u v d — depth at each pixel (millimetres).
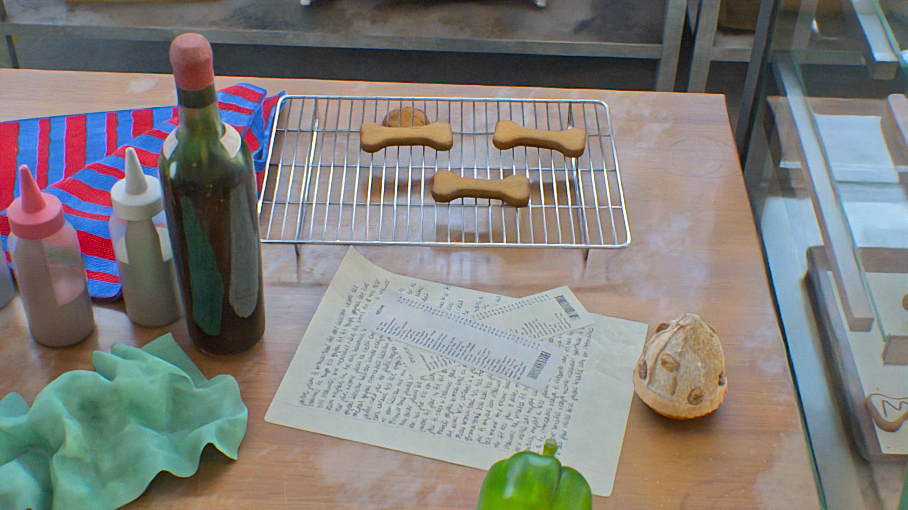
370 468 1031
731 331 1162
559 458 1042
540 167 1301
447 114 1422
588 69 3183
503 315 1171
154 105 1425
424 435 1059
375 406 1082
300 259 1228
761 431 1070
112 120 1394
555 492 916
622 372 1119
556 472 926
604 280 1213
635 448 1053
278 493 1010
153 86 1454
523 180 1262
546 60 3212
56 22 2862
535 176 1337
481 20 2904
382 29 2865
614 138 1392
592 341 1148
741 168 1356
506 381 1108
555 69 3180
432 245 1205
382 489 1015
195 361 1120
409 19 2901
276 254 1233
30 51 3199
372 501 1006
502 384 1105
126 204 1066
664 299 1194
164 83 1459
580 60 3215
